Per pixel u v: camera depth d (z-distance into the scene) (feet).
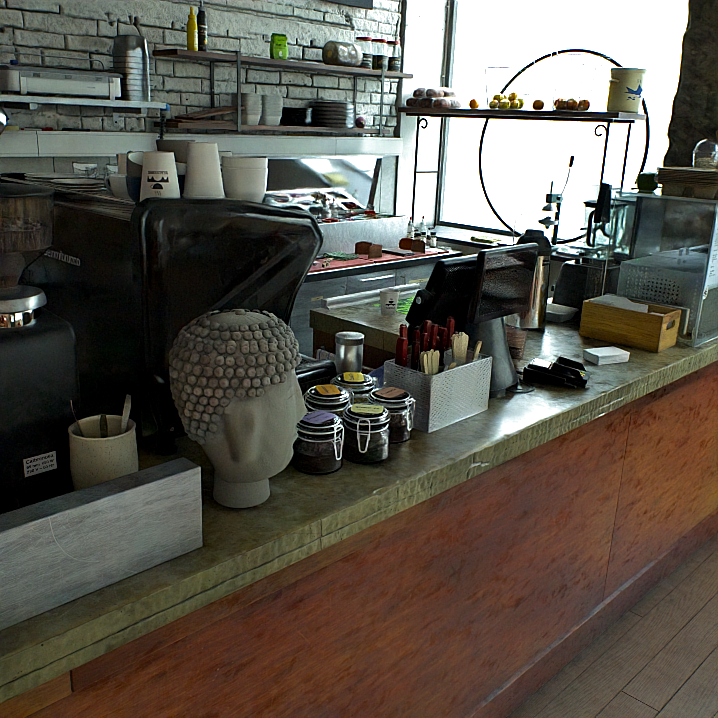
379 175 18.187
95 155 13.003
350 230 16.180
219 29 14.322
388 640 5.967
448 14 18.490
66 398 4.713
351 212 17.232
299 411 4.836
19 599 3.620
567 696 8.043
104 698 4.141
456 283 6.705
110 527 3.886
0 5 11.627
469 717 7.140
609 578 8.959
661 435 9.071
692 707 7.963
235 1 14.437
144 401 5.286
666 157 13.922
